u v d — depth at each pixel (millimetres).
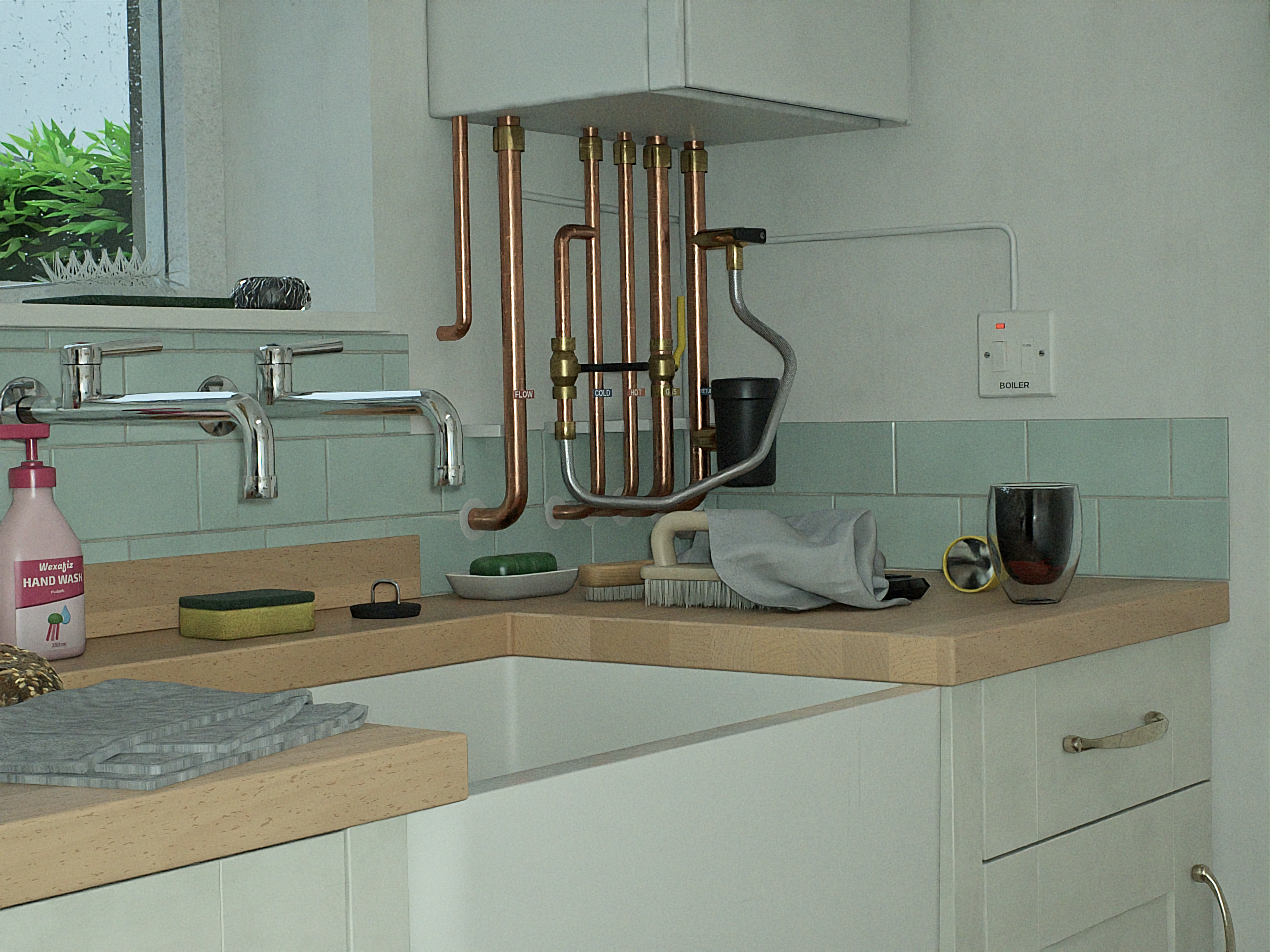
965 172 2248
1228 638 2098
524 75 2041
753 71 2020
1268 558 2071
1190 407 2112
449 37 2095
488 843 1272
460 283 2109
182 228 2147
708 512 1945
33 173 7667
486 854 1271
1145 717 1989
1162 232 2122
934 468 2279
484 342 2185
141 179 2256
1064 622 1821
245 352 1933
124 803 1050
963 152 2248
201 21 2156
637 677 1857
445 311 2140
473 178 2171
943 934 1727
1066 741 1860
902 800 1639
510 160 2111
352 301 2082
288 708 1266
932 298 2277
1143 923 2009
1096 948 1933
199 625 1772
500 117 2112
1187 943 2068
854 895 1589
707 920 1445
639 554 2378
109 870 1043
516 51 2046
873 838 1608
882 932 1621
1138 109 2131
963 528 2261
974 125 2239
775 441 2325
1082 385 2179
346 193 2081
